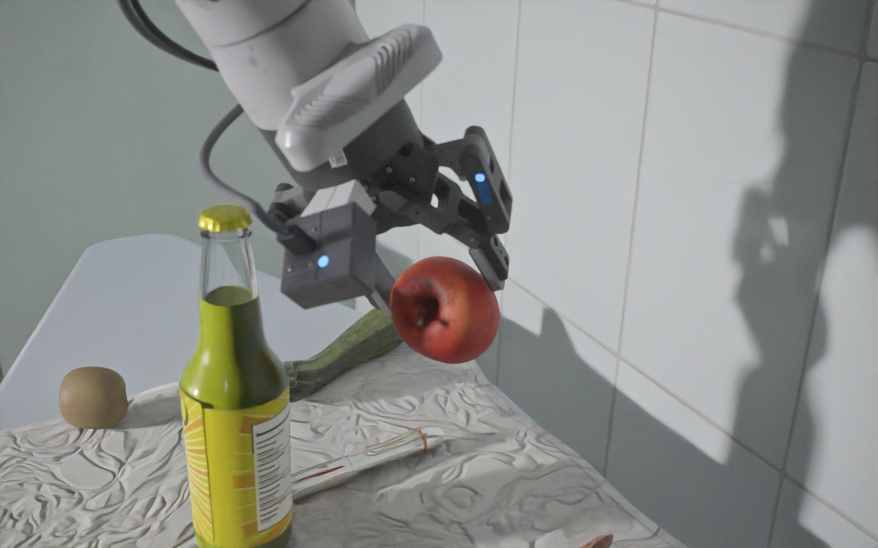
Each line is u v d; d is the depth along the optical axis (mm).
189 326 907
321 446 733
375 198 559
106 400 720
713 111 731
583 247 906
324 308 953
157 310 935
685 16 741
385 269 627
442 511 666
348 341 827
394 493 683
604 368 906
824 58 633
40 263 1202
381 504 671
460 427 764
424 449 721
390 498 677
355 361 827
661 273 813
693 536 827
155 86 1194
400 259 1275
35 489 668
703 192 754
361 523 651
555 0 886
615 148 842
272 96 485
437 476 703
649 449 864
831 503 685
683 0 740
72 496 663
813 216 662
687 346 798
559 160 919
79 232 1212
